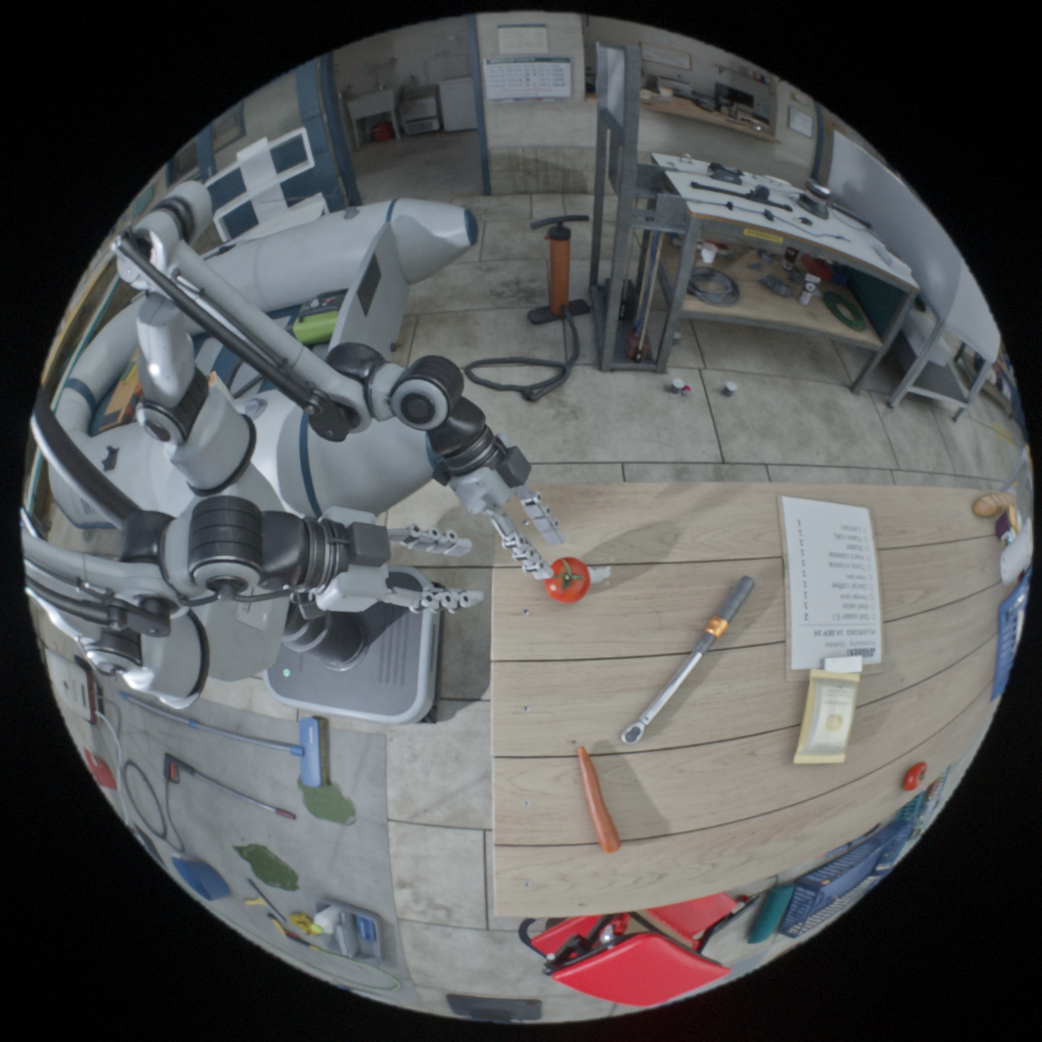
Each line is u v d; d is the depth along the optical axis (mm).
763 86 2367
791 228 1157
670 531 715
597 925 779
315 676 1214
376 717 1167
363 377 461
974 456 1739
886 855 851
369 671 1221
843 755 518
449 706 1404
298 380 417
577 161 2421
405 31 1806
